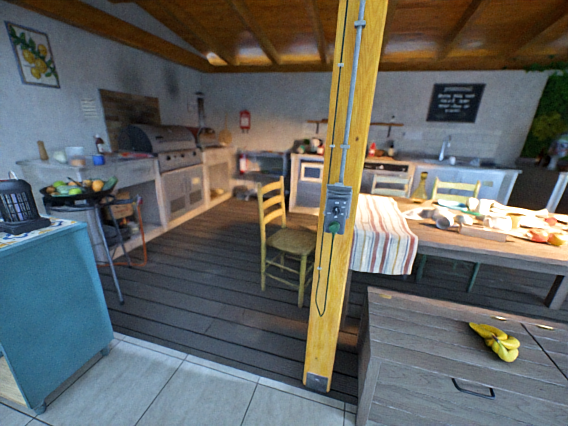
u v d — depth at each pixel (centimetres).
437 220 146.0
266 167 450.5
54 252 107.0
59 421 110.6
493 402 90.9
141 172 256.7
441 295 207.3
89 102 262.8
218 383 129.6
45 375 110.0
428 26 297.1
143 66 320.8
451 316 119.6
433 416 100.3
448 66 346.6
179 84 387.5
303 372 137.4
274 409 118.9
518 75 318.0
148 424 110.9
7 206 98.8
